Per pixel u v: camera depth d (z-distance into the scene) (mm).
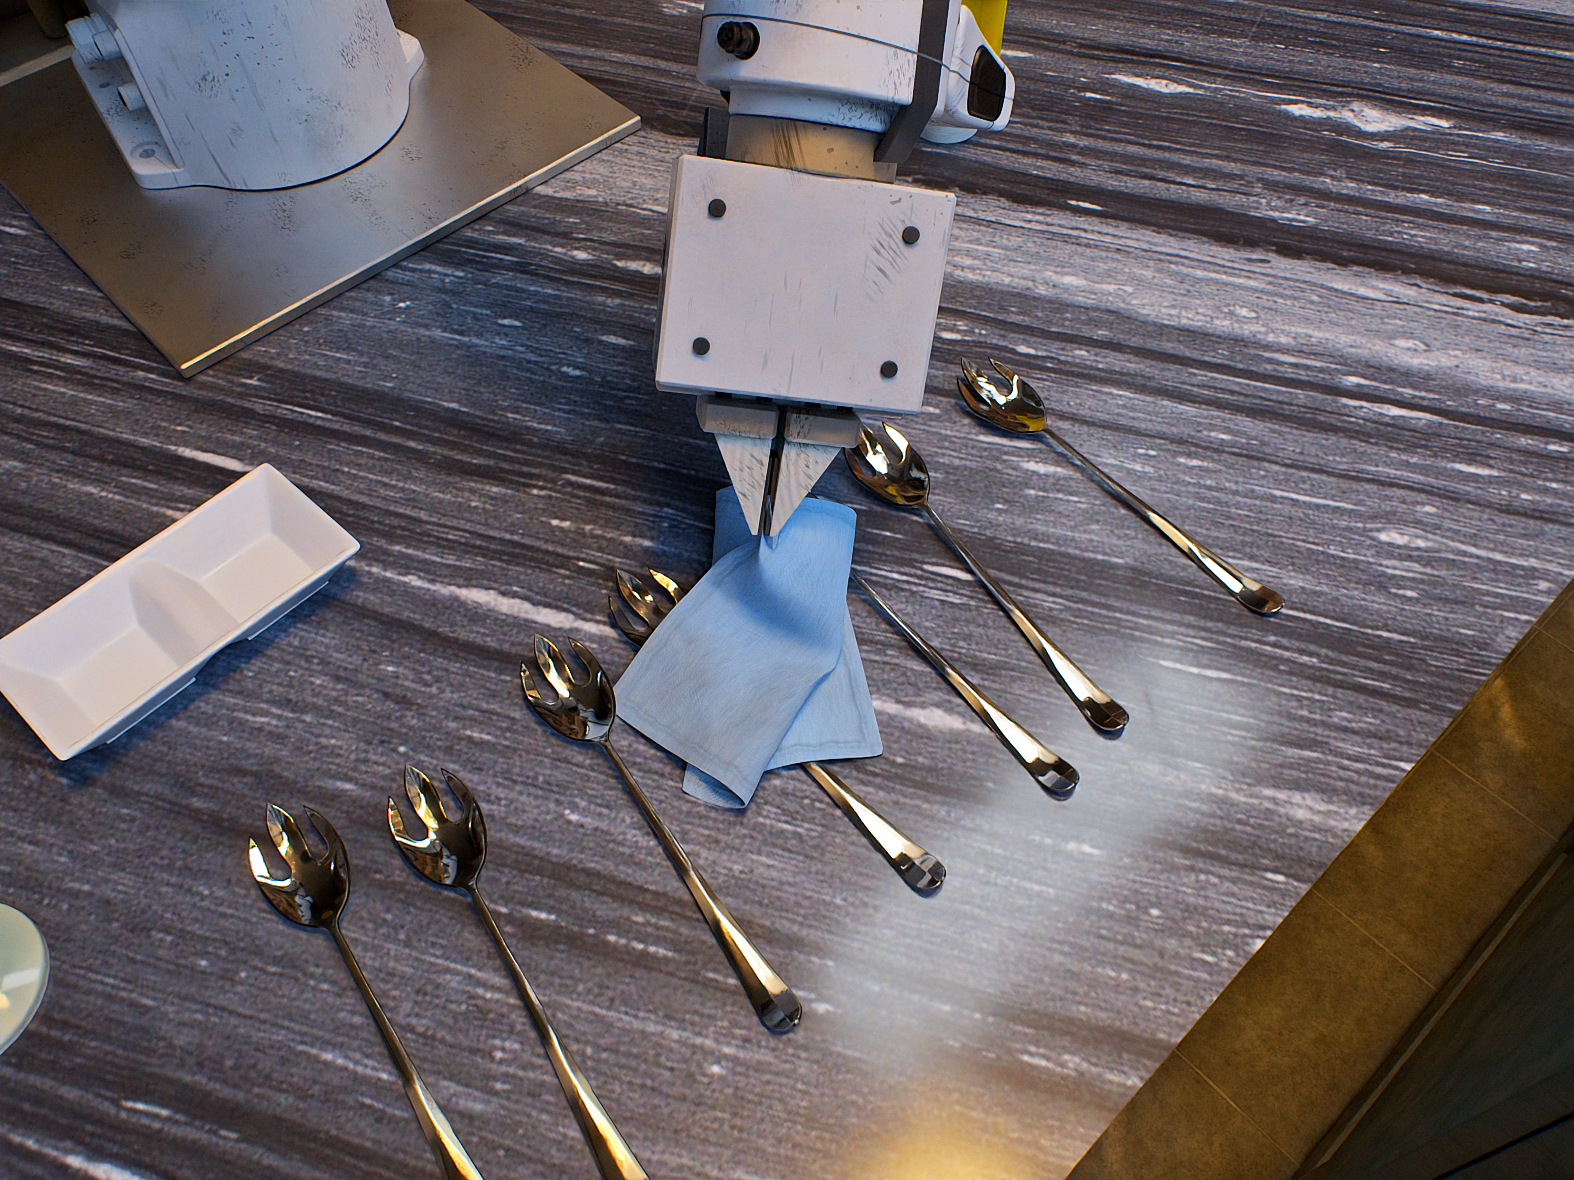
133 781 500
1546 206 695
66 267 679
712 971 454
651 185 714
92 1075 435
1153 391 617
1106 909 465
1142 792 493
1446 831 1238
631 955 457
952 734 508
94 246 675
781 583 499
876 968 454
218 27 638
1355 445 595
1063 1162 415
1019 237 684
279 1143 422
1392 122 740
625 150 733
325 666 530
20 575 560
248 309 645
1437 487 580
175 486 589
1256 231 685
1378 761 499
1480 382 618
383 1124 425
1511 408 608
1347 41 789
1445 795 1260
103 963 458
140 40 643
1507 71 769
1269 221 690
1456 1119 659
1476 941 1174
